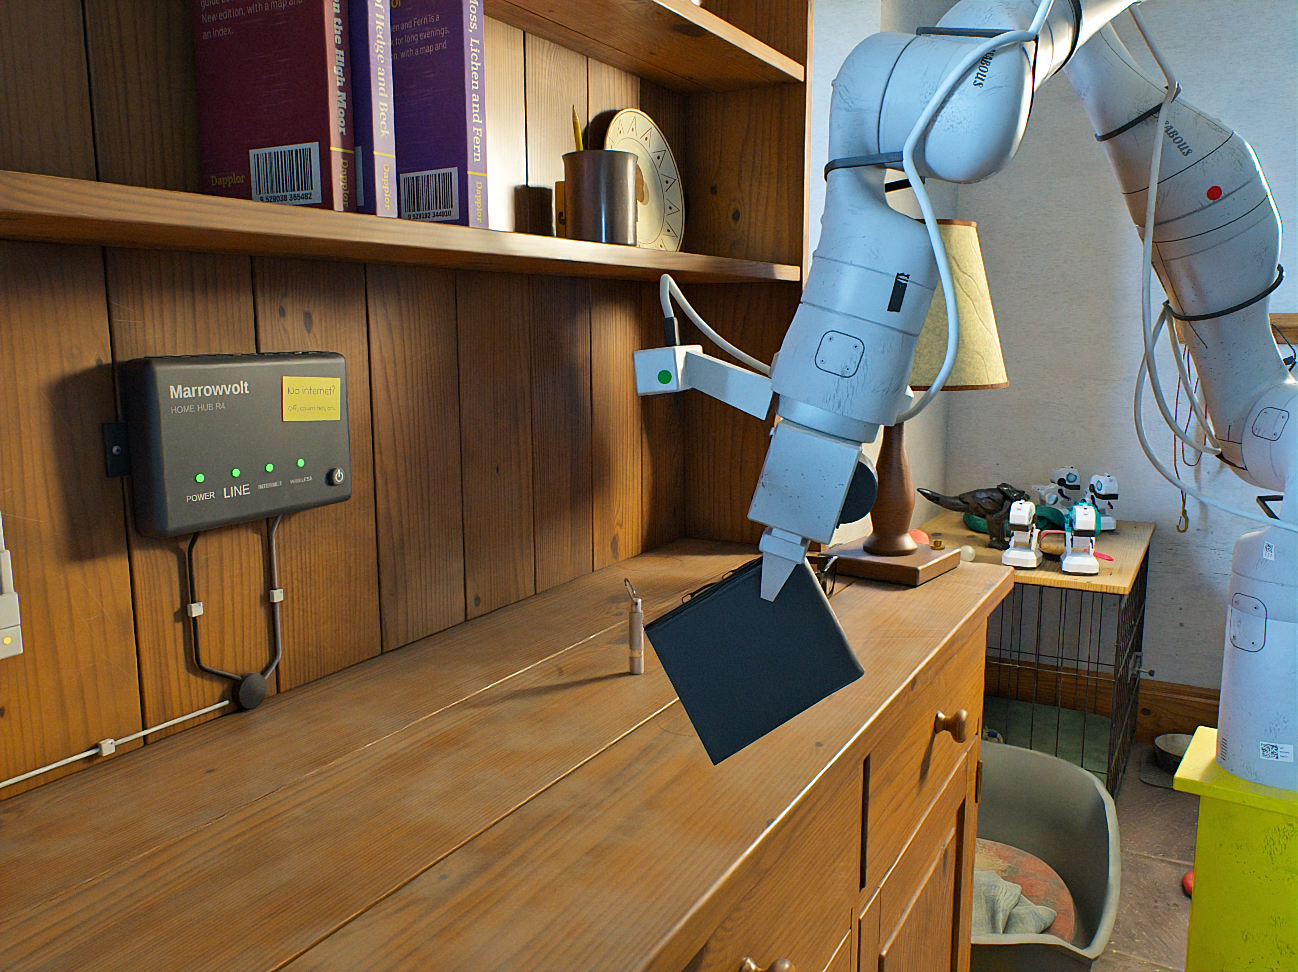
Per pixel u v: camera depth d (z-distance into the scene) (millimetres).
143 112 760
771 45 1401
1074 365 2928
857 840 944
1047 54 597
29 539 711
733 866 624
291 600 915
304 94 733
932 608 1180
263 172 763
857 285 558
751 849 645
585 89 1253
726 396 603
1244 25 2624
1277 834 862
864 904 984
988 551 2519
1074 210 2873
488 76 1094
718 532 1543
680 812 691
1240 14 2625
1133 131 777
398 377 1011
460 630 1100
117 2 736
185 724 830
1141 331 2834
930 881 1227
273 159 756
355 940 549
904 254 552
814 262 583
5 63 674
